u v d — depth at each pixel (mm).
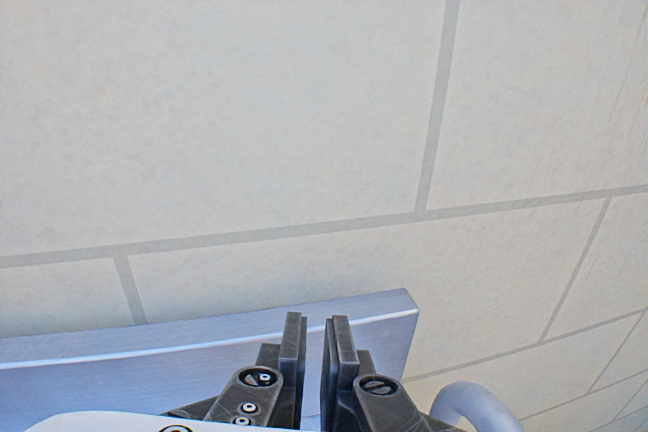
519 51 225
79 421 54
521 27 217
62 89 179
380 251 284
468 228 293
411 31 205
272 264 267
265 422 71
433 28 207
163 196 223
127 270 243
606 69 247
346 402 90
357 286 297
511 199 289
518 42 222
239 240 251
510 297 356
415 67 217
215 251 251
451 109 236
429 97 229
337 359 99
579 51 234
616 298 421
